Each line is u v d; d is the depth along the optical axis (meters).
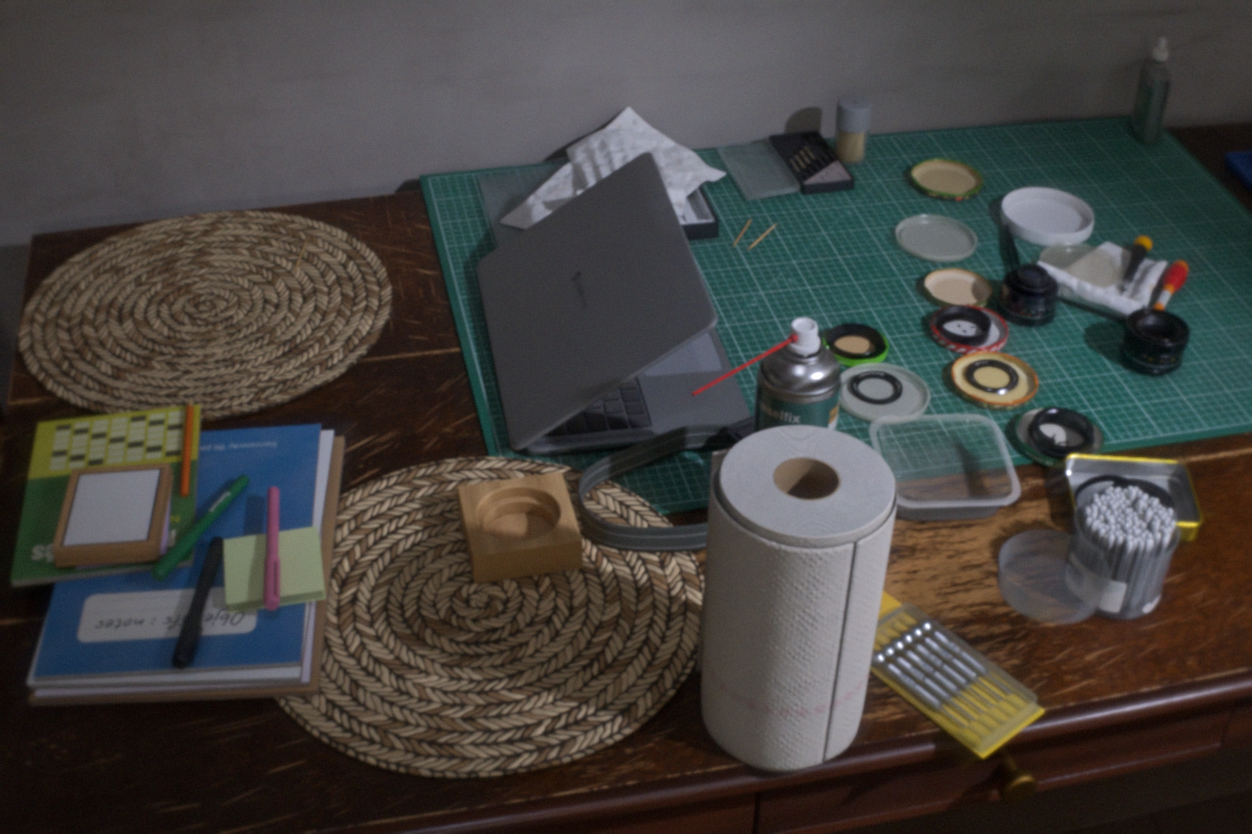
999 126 1.964
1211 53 1.997
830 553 1.033
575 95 1.840
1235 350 1.594
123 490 1.316
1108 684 1.234
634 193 1.577
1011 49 1.930
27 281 1.654
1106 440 1.472
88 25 1.655
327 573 1.299
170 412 1.434
